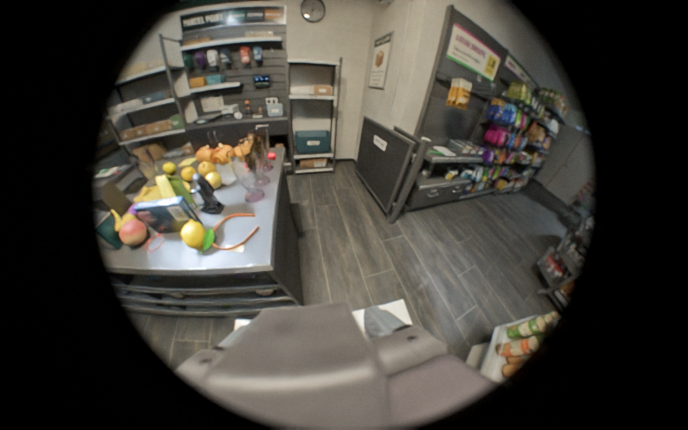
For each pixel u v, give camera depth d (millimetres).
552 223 1769
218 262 299
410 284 1097
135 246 256
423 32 838
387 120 1523
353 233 1491
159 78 1074
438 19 774
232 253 325
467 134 1587
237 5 948
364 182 2009
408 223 1653
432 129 1416
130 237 232
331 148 2486
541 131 1459
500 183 2220
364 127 1791
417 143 1118
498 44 894
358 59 1698
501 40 900
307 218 1589
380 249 1363
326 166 2316
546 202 2381
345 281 1100
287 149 2266
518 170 2322
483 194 2267
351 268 1194
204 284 418
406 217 1727
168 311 519
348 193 1994
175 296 441
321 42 1469
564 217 1946
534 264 1156
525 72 1128
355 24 1397
